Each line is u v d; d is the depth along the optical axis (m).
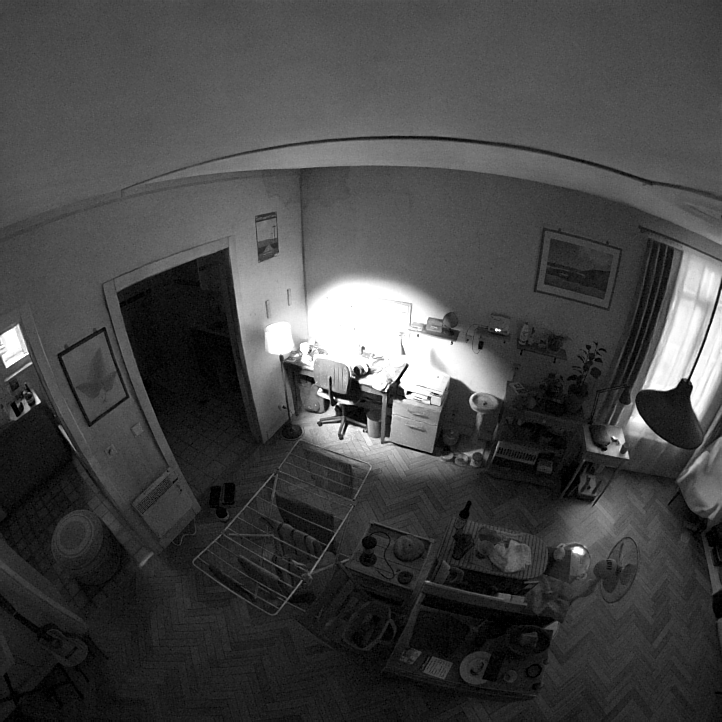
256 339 2.972
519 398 2.700
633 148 0.323
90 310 1.434
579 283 2.283
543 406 2.610
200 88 0.260
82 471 2.706
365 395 3.851
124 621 1.457
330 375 3.107
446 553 1.416
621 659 1.041
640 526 2.053
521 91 0.262
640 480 2.539
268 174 2.509
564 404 2.606
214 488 2.809
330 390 3.165
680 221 1.209
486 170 1.922
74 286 1.298
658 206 0.982
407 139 0.789
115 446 1.723
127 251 1.576
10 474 1.928
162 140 0.496
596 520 2.274
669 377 2.091
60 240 1.136
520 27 0.121
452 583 1.301
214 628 1.626
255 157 1.275
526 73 0.205
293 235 3.103
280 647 1.574
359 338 3.524
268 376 3.265
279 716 1.088
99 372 1.551
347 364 3.000
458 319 2.859
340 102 0.419
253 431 3.313
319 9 0.129
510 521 2.467
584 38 0.104
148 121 0.332
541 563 1.271
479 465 3.039
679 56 0.065
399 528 2.518
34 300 1.075
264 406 3.298
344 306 3.409
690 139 0.170
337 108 0.461
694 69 0.067
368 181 2.693
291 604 1.784
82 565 1.511
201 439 3.384
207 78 0.234
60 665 0.866
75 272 1.282
